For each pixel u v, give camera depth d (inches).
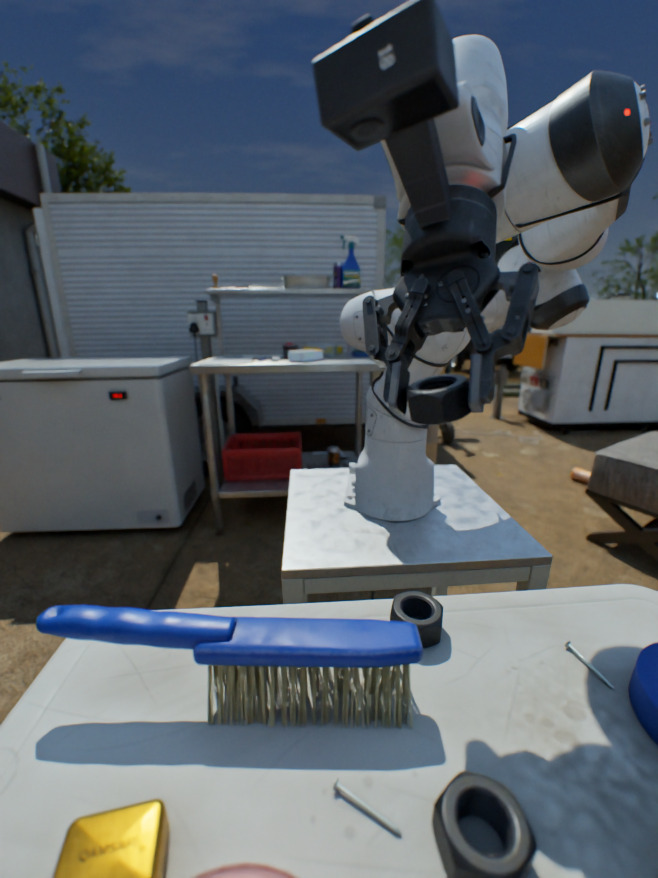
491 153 10.75
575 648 12.69
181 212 88.78
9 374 62.36
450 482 31.81
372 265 95.31
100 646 12.85
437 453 119.30
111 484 69.53
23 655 45.93
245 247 92.10
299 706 10.28
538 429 145.91
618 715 10.41
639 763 9.20
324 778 9.04
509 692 11.19
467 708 10.73
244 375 101.25
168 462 69.26
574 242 19.52
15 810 8.28
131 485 69.86
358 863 7.52
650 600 14.86
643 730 9.98
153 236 89.85
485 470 105.27
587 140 11.63
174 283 93.27
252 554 67.17
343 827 8.11
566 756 9.42
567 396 135.45
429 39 6.51
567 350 130.41
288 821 8.21
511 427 148.84
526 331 10.38
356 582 21.18
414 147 9.06
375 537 23.65
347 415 106.47
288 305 96.74
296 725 10.30
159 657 12.45
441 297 11.23
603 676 11.47
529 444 127.73
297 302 96.68
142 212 88.17
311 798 8.64
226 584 59.34
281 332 98.65
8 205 146.90
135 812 7.66
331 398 104.71
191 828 8.07
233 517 80.12
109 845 7.12
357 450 91.31
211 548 68.96
